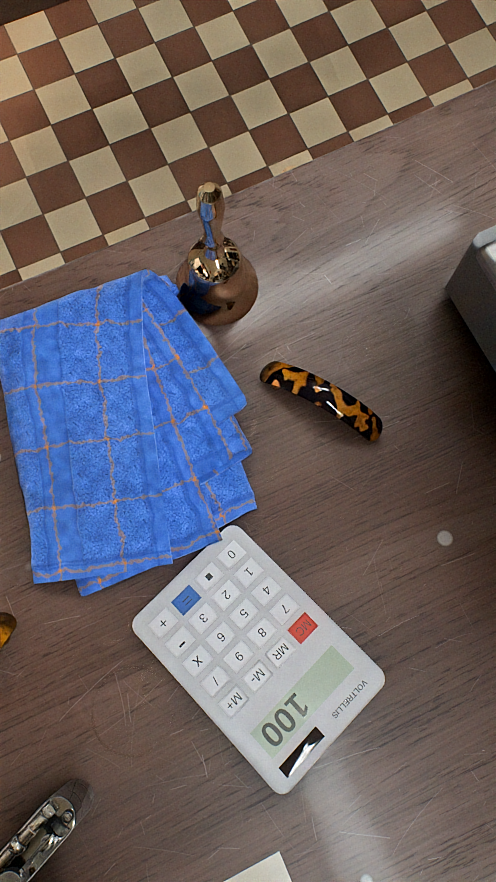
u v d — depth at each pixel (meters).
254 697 0.478
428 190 0.594
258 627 0.488
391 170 0.599
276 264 0.579
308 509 0.527
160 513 0.504
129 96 1.710
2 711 0.494
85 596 0.512
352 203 0.592
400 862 0.469
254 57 1.734
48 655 0.502
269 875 0.467
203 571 0.501
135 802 0.479
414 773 0.482
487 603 0.509
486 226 0.585
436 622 0.506
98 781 0.482
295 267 0.578
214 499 0.520
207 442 0.516
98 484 0.499
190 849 0.471
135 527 0.502
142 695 0.495
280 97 1.706
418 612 0.508
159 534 0.505
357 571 0.515
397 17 1.757
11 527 0.526
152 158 1.668
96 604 0.511
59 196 1.644
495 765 0.483
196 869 0.469
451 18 1.753
